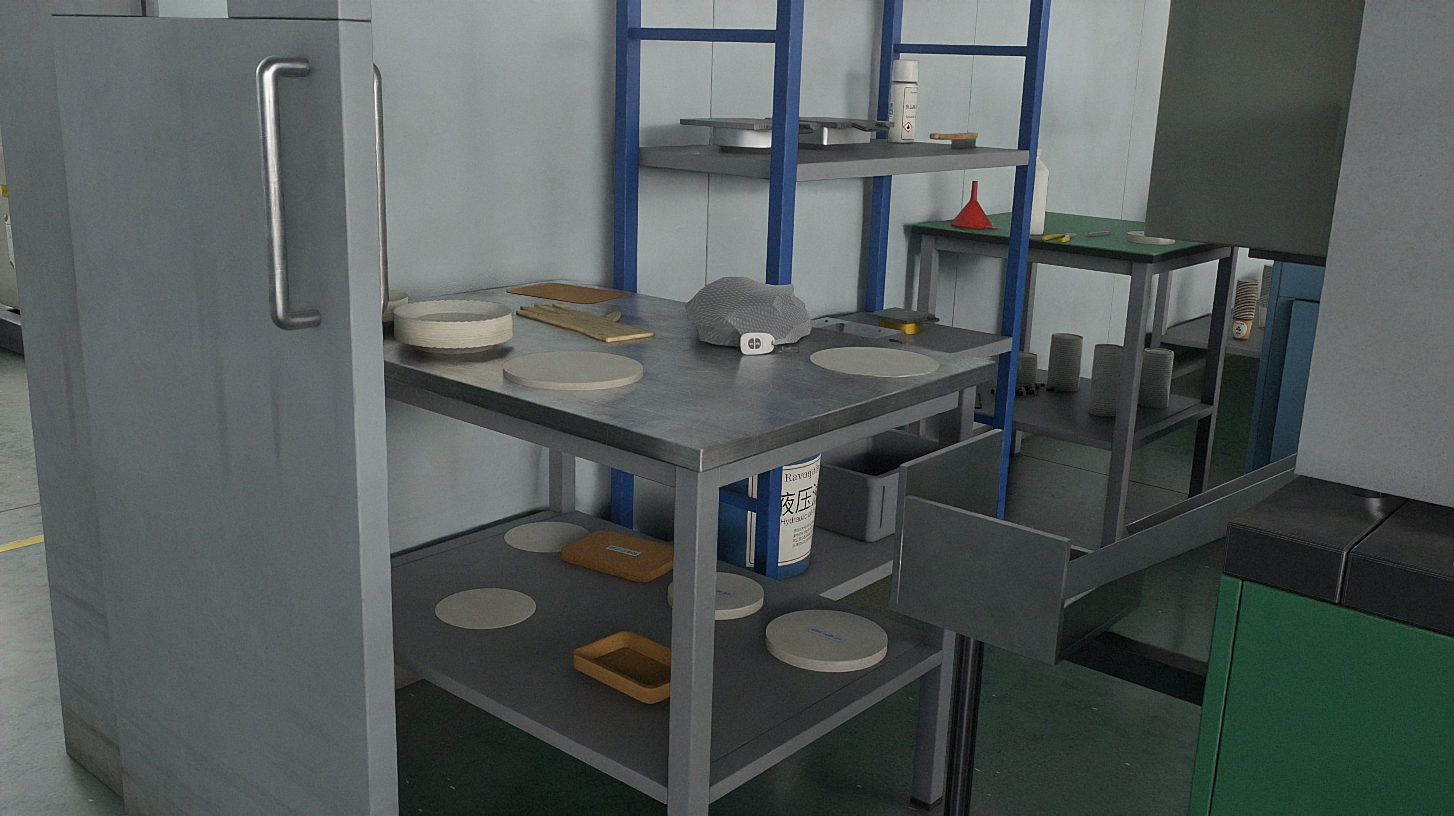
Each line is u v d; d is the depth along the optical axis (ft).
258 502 5.450
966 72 12.348
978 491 5.966
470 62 7.967
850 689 6.539
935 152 9.638
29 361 6.931
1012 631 5.239
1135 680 5.305
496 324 6.472
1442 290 3.625
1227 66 5.230
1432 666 3.438
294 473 5.222
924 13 11.622
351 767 5.328
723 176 9.960
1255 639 3.735
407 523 8.266
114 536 6.430
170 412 5.822
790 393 5.928
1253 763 3.802
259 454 5.376
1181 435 15.114
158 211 5.576
